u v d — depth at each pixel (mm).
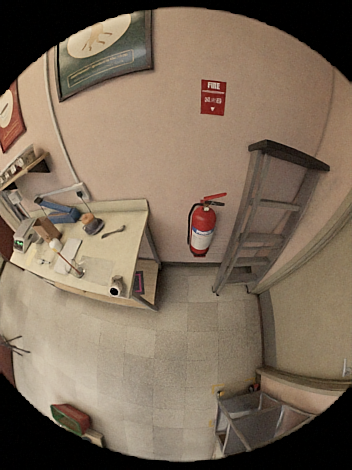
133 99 360
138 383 736
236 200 789
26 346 583
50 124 338
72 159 547
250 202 616
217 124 454
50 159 507
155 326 1135
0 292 895
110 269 612
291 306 738
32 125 282
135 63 218
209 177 679
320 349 316
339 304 323
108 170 638
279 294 925
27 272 1332
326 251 497
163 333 1093
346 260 340
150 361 905
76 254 658
